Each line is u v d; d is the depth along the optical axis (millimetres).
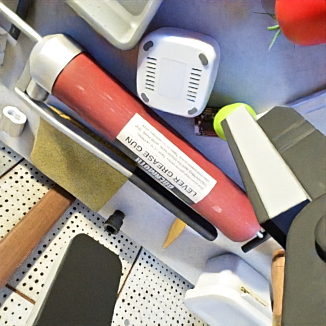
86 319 71
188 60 205
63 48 234
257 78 225
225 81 236
